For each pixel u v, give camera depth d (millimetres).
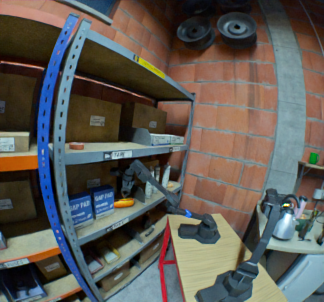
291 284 254
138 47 1050
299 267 292
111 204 630
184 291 336
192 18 1072
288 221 476
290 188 794
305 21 443
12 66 312
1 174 301
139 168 635
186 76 1377
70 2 393
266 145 958
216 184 1228
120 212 669
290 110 793
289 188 800
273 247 446
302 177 742
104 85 881
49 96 274
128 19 851
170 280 874
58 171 332
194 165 1360
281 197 760
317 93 605
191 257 548
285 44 700
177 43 1415
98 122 655
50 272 316
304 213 657
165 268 1031
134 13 871
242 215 1062
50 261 340
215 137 1231
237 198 1104
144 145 789
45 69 479
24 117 378
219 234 729
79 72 666
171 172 1519
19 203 325
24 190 355
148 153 715
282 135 854
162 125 1211
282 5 546
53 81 271
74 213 436
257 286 281
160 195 955
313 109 657
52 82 270
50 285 261
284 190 828
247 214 1034
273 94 889
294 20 536
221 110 1188
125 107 956
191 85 1349
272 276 503
